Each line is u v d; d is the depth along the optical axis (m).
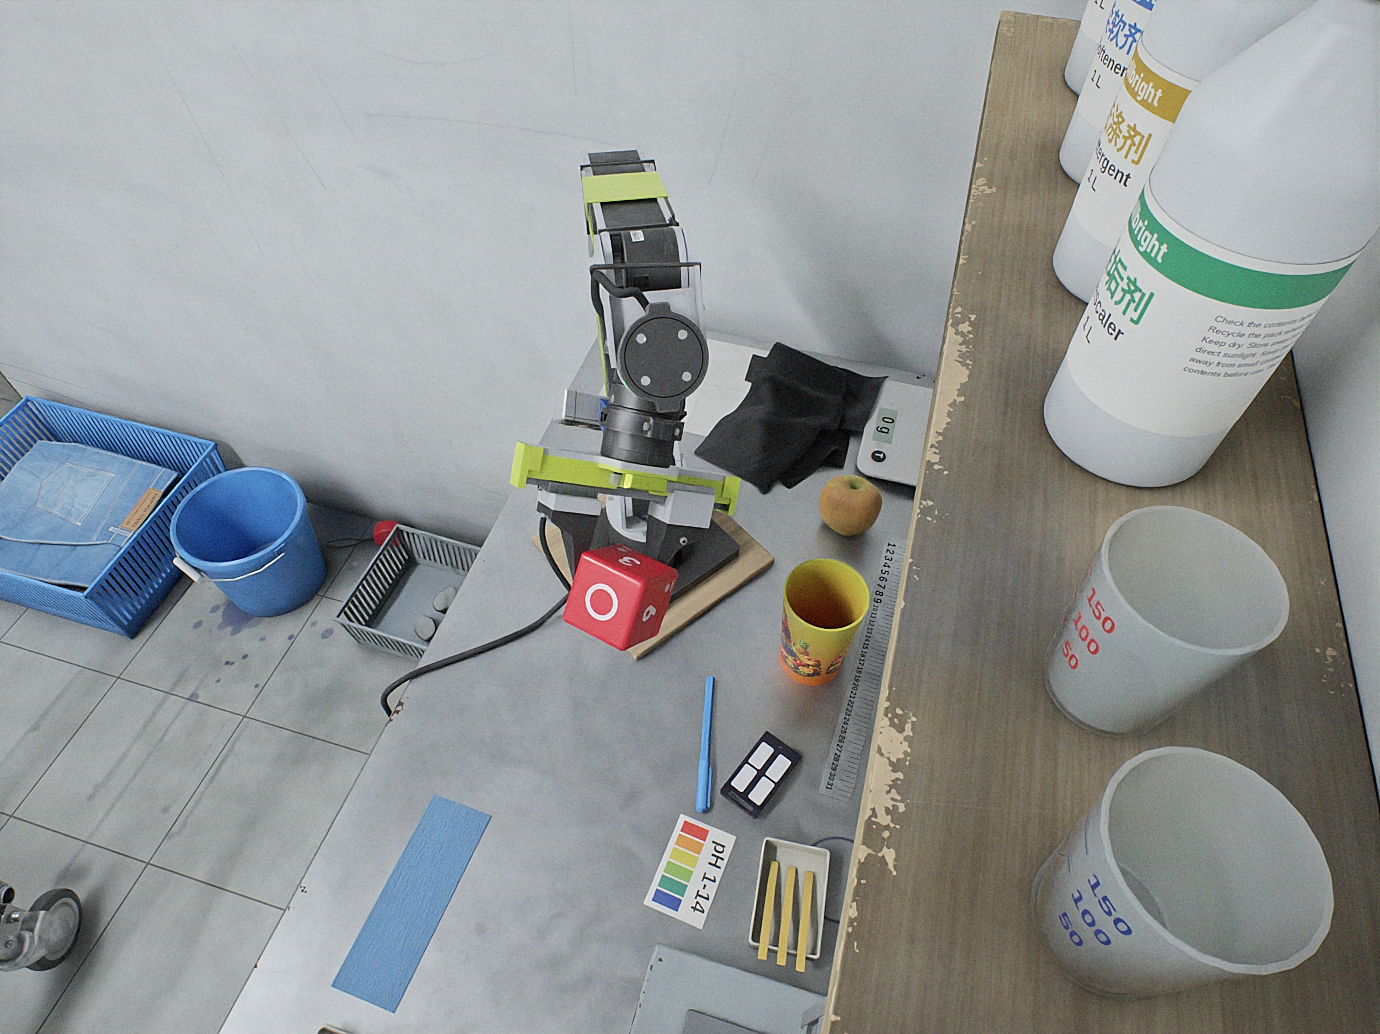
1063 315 0.529
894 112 0.991
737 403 1.135
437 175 1.241
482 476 1.798
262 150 1.297
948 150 1.007
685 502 0.688
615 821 0.803
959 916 0.318
